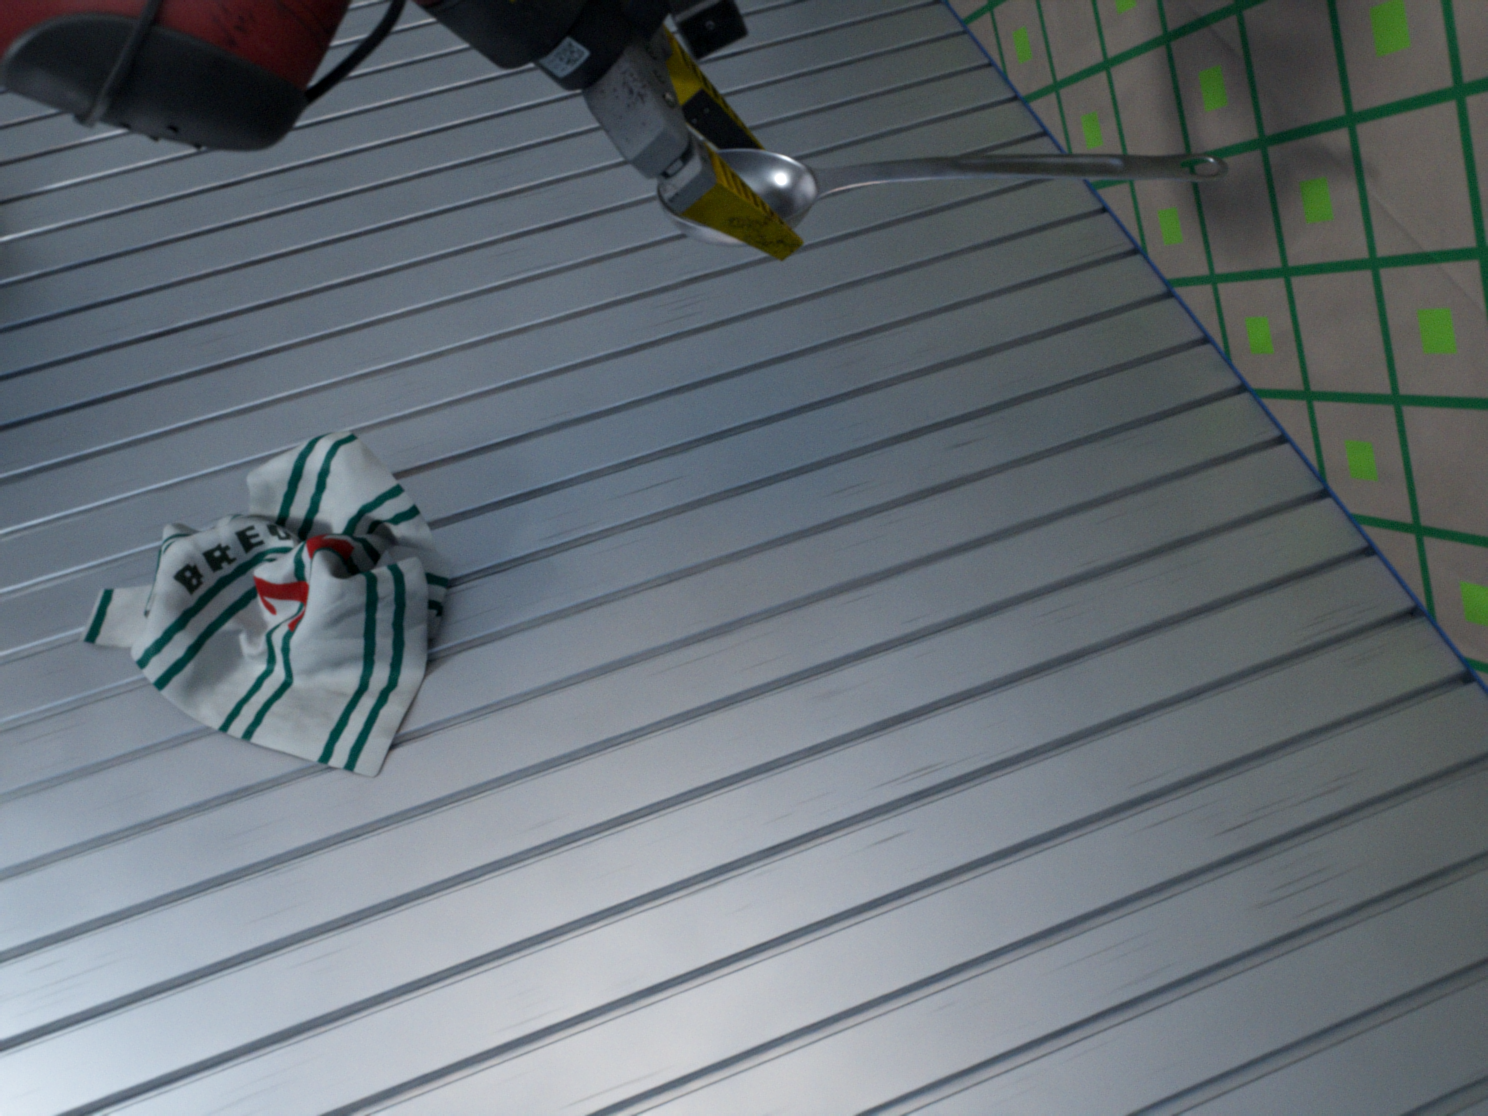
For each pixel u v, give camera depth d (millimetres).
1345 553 949
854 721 883
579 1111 751
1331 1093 746
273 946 813
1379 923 799
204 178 1203
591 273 1123
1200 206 1017
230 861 839
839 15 1316
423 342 1083
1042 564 948
